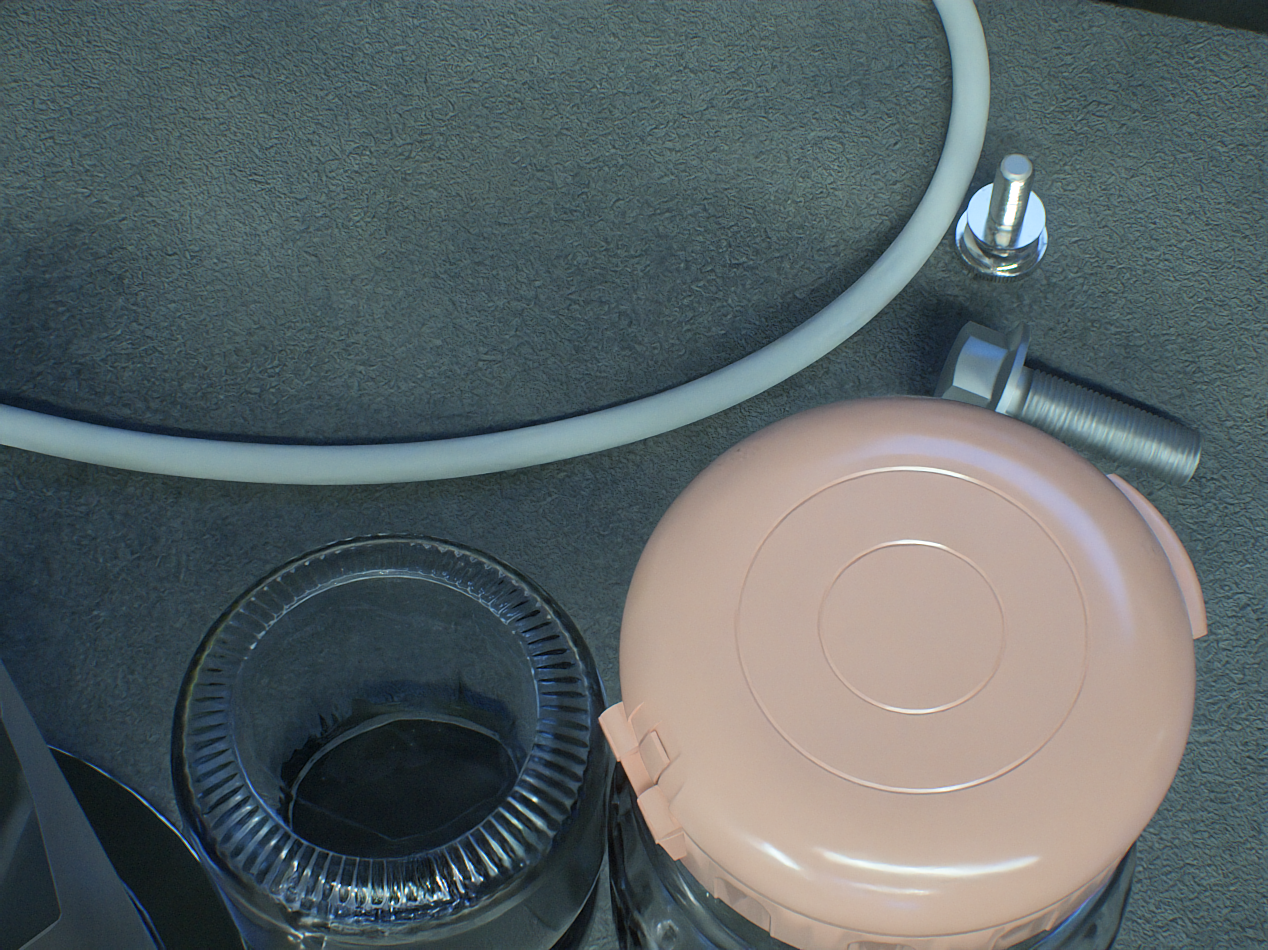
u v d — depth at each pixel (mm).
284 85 612
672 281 591
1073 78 613
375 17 620
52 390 580
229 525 567
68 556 564
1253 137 606
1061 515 396
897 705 384
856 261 593
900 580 391
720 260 593
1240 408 578
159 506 569
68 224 597
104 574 563
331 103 610
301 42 617
